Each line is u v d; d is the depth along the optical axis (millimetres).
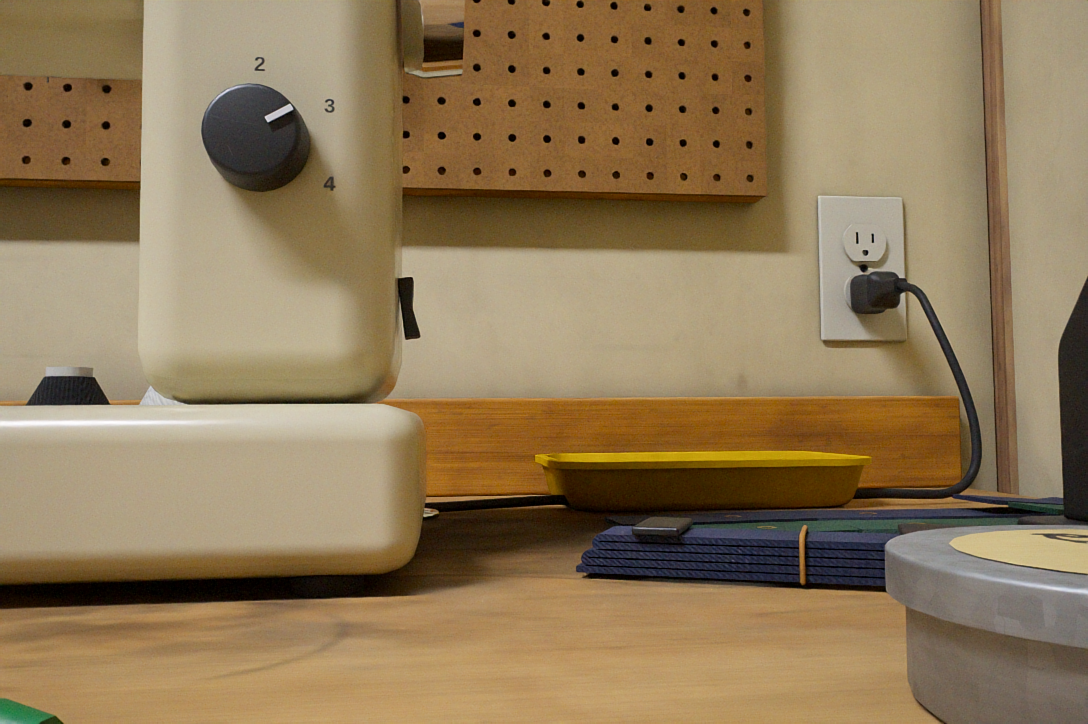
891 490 558
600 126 669
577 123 667
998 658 148
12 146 617
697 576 300
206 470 272
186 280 308
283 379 314
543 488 656
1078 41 631
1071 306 638
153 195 312
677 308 695
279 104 300
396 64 351
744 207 706
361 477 278
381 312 324
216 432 274
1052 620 137
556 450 659
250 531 273
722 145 680
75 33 341
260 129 299
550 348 681
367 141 322
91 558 268
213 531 271
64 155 621
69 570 268
